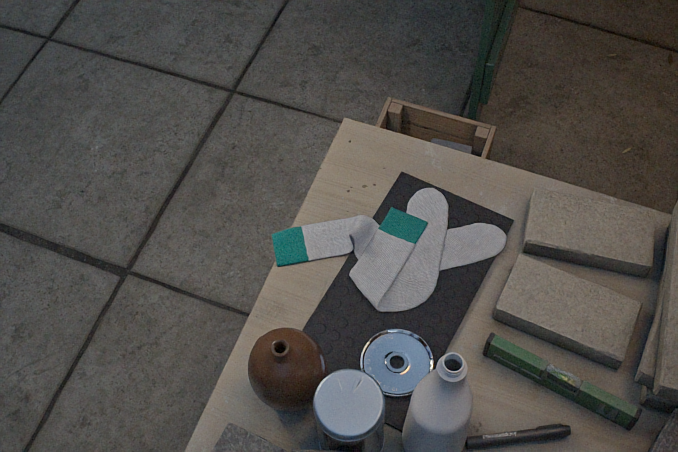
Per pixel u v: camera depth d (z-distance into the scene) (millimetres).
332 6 2651
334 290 1301
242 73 2518
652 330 1188
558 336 1229
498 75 2490
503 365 1237
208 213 2257
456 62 2519
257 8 2653
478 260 1321
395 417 1194
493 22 2024
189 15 2641
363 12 2635
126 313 2109
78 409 1978
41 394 1996
